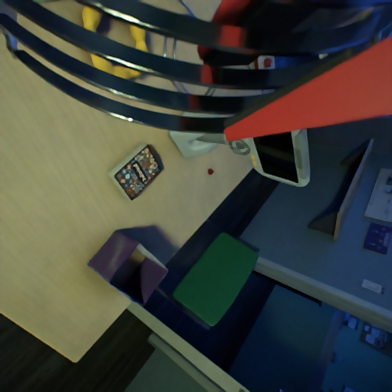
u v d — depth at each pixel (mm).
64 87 64
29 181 323
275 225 2463
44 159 331
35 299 367
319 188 2747
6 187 305
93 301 452
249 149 435
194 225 648
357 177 2252
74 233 391
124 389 1624
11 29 54
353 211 2385
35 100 307
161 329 934
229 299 899
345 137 3145
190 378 1595
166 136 494
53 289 386
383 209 2298
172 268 1871
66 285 402
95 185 399
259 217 2598
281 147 383
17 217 323
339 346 4770
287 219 2491
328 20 94
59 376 1313
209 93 565
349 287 1829
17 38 54
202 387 1544
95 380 1526
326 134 3268
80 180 377
